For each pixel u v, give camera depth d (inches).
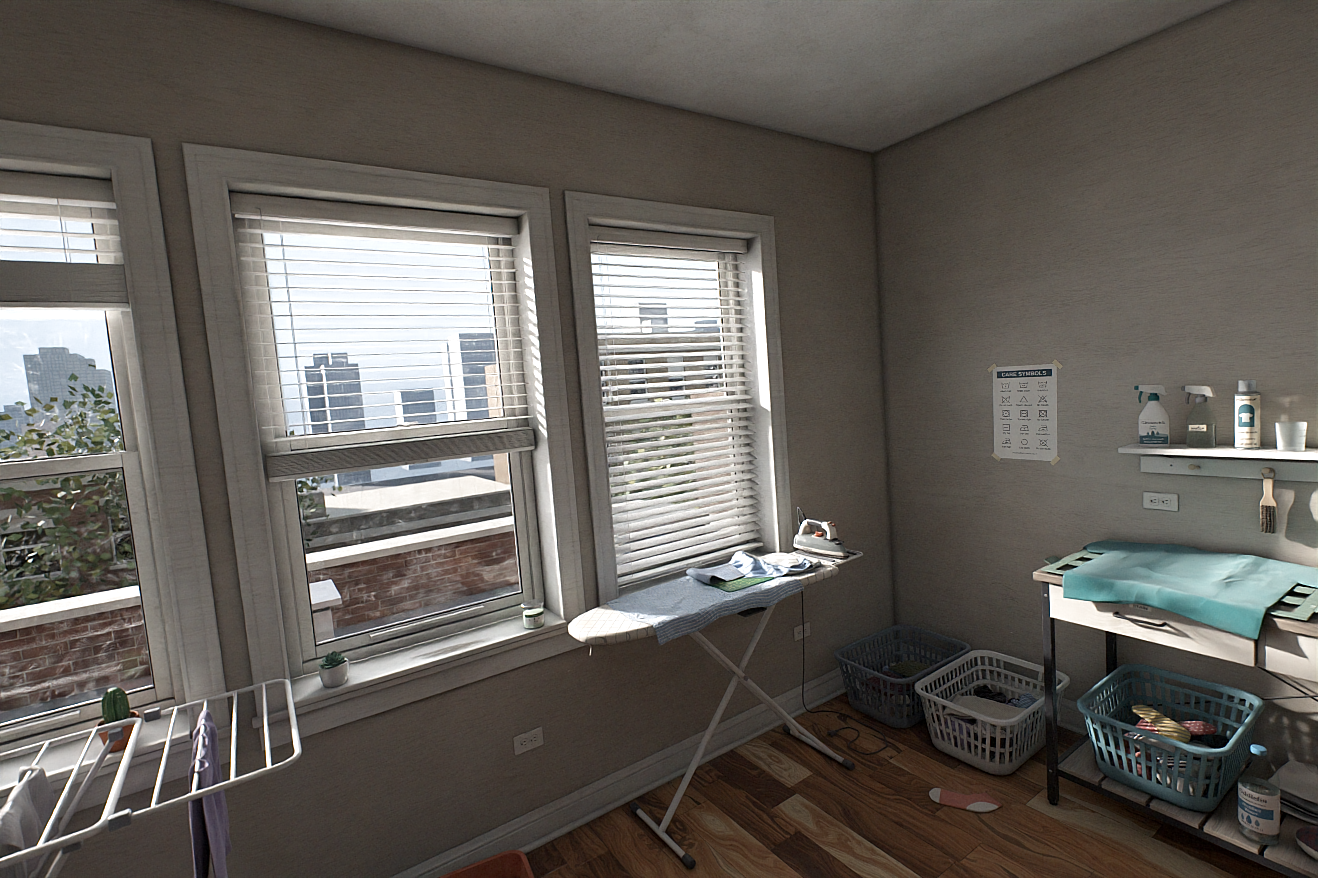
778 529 118.19
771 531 119.71
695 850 88.30
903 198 127.02
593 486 95.47
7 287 62.44
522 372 92.97
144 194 65.15
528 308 91.99
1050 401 108.03
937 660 128.76
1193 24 87.36
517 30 78.26
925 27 84.68
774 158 115.96
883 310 133.71
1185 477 93.57
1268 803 72.53
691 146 105.21
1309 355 81.40
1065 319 104.74
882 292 133.44
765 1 76.15
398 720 81.03
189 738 67.64
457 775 85.51
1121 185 96.29
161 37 66.03
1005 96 108.62
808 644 124.23
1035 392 109.90
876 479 135.04
